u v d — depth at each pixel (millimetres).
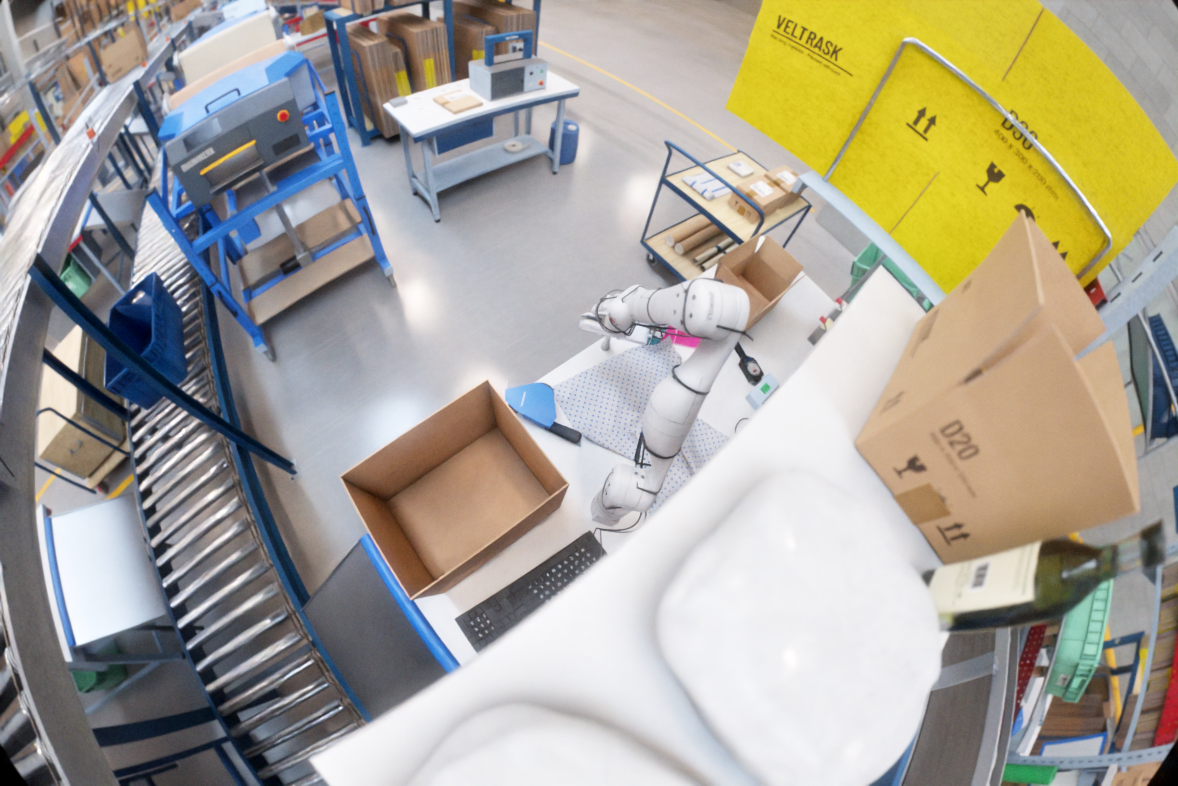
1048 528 176
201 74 1431
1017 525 208
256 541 1132
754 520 261
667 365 1323
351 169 1647
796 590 224
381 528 781
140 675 818
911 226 495
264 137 1164
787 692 188
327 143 2041
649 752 186
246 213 1367
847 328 435
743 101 613
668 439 693
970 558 264
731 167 2318
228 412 1398
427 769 169
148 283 1257
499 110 2235
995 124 291
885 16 324
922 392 287
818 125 531
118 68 1050
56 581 463
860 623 210
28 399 259
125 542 878
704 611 221
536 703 224
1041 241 260
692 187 2135
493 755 164
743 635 210
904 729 170
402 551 818
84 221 1322
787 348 1441
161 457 1178
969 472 244
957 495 262
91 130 505
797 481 271
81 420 1033
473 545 974
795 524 250
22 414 232
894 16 313
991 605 184
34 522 190
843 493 270
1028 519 196
